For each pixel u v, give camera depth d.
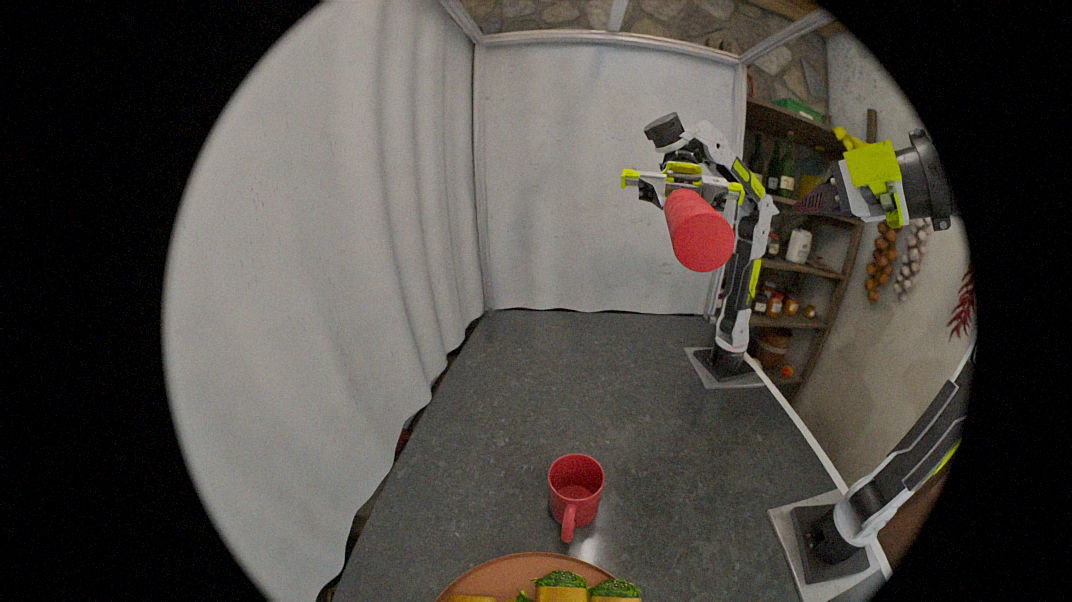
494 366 0.752
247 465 0.163
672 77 0.679
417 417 0.934
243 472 0.153
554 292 1.074
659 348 0.852
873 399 0.828
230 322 0.169
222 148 0.113
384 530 0.329
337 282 0.343
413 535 0.334
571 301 1.080
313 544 0.218
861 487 0.226
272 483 0.193
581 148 0.810
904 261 0.609
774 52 0.813
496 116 0.768
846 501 0.256
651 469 0.472
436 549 0.321
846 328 1.039
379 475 0.406
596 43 0.636
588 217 0.913
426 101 0.493
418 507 0.379
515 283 1.061
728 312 0.666
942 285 0.484
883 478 0.200
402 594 0.247
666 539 0.350
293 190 0.226
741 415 0.583
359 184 0.351
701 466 0.469
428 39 0.413
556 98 0.745
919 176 0.084
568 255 0.999
